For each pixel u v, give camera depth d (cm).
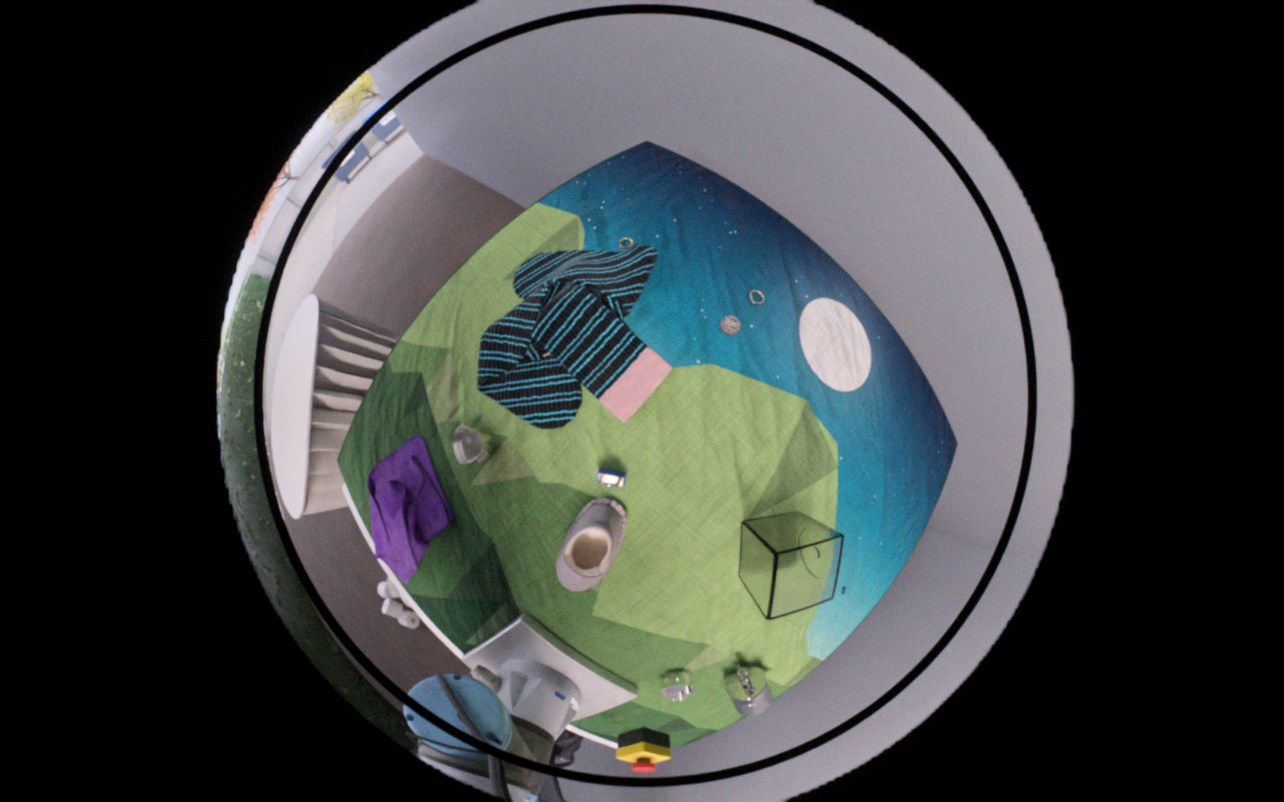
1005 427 14.0
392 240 117.8
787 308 25.9
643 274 24.7
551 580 21.5
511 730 5.3
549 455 23.6
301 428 23.1
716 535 22.4
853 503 22.5
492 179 105.2
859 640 42.3
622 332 24.2
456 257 111.1
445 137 80.0
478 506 22.6
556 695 14.3
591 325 23.3
